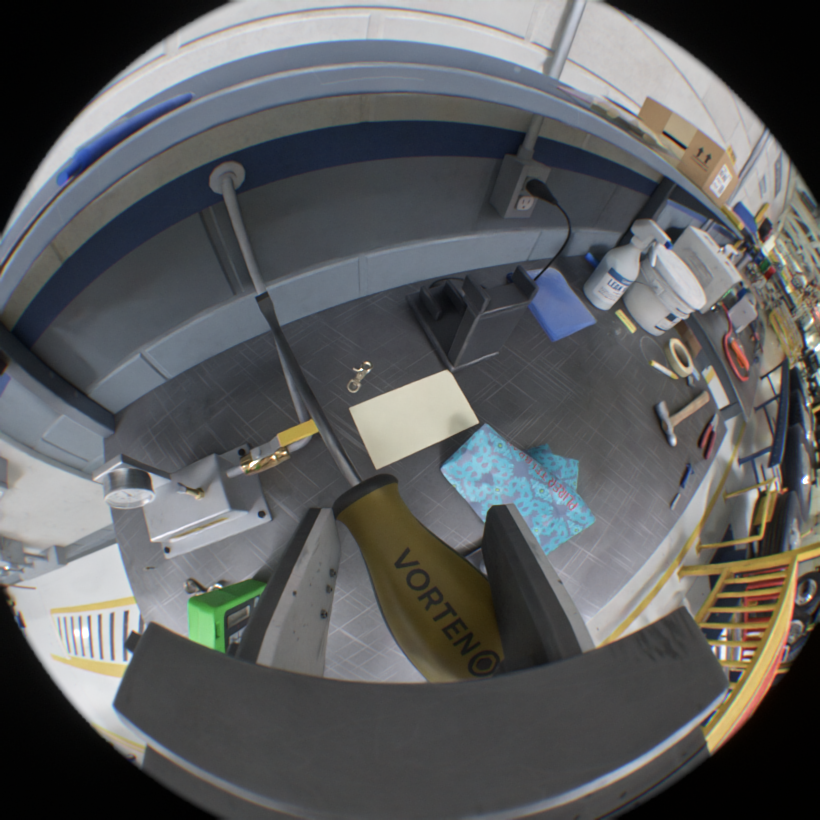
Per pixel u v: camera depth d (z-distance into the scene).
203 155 0.161
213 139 0.151
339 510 0.088
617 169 0.385
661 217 0.608
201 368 0.436
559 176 0.393
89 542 0.705
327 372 0.461
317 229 0.347
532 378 0.504
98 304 0.206
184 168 0.159
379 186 0.324
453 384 0.479
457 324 0.500
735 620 0.659
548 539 0.374
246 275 0.352
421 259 0.502
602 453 0.469
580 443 0.471
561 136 0.297
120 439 0.362
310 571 0.063
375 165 0.288
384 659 0.315
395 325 0.509
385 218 0.383
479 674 0.060
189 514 0.292
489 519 0.086
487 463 0.393
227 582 0.323
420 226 0.426
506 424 0.466
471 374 0.491
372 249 0.436
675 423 0.500
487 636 0.066
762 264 1.299
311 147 0.226
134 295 0.247
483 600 0.074
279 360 0.459
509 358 0.513
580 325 0.565
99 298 0.201
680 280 0.457
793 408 1.193
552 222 0.525
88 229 0.117
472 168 0.341
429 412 0.456
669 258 0.492
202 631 0.168
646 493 0.451
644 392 0.538
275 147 0.204
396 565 0.078
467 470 0.404
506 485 0.385
